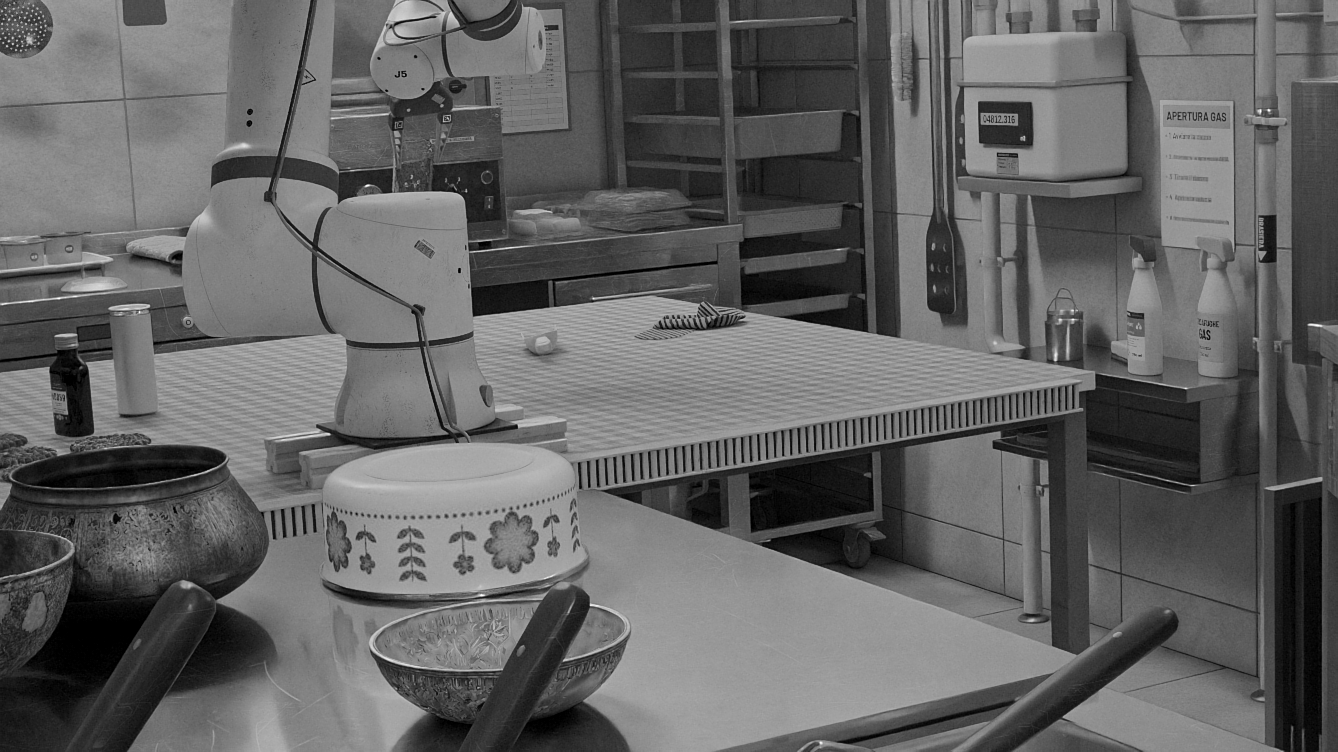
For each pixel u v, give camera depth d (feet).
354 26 17.402
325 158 9.076
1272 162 13.710
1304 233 12.974
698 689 5.206
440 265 8.814
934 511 17.749
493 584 6.153
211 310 8.947
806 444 9.622
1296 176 12.975
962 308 17.095
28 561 5.722
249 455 9.431
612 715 5.043
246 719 5.144
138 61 16.603
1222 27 14.298
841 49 18.100
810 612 5.824
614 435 9.485
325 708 5.199
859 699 5.073
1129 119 15.177
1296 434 14.165
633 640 5.642
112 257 16.360
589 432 9.581
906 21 17.276
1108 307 15.604
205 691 5.380
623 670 5.387
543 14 18.170
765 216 18.604
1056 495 10.606
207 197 16.987
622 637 5.034
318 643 5.755
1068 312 15.758
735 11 18.831
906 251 17.650
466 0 10.462
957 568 17.569
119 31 16.511
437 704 4.929
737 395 10.328
